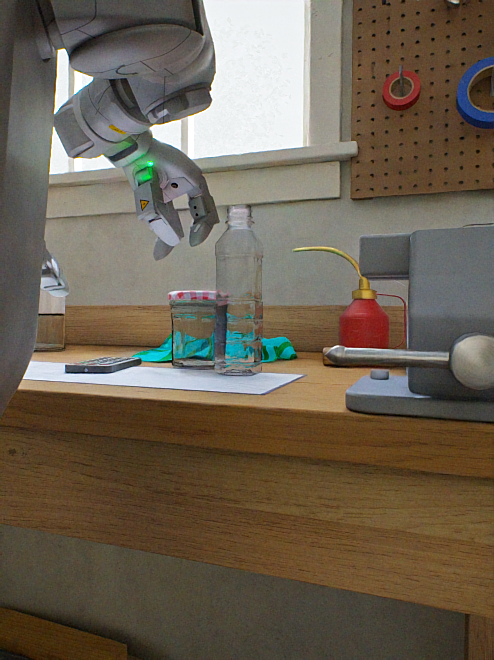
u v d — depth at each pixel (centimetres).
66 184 117.1
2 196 19.9
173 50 26.0
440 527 39.6
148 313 110.2
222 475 45.9
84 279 119.3
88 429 44.9
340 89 96.7
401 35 91.8
